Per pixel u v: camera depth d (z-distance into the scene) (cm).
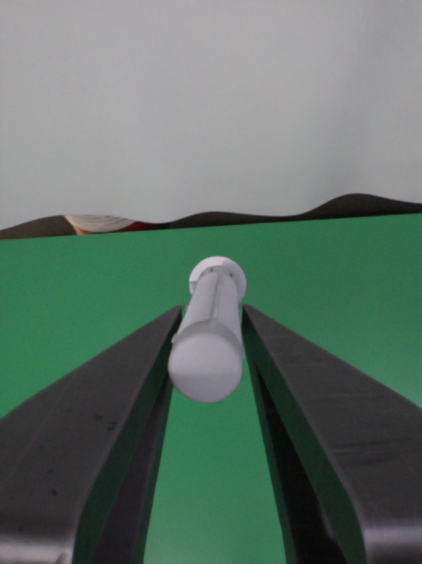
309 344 9.0
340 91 30.5
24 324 42.3
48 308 42.8
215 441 36.4
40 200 44.5
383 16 26.2
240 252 43.5
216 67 29.3
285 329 9.9
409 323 39.1
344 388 7.2
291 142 34.7
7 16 25.9
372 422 6.3
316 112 31.8
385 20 26.5
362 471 5.3
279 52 27.4
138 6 25.2
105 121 32.8
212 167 39.2
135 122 32.8
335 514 5.4
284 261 42.7
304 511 8.2
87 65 28.2
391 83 32.1
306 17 25.0
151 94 30.9
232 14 25.6
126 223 57.0
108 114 32.1
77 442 5.9
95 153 36.9
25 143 36.5
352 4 24.5
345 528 5.1
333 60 27.8
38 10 25.2
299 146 35.1
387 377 37.4
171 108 32.5
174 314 11.0
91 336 41.2
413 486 5.0
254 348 10.4
